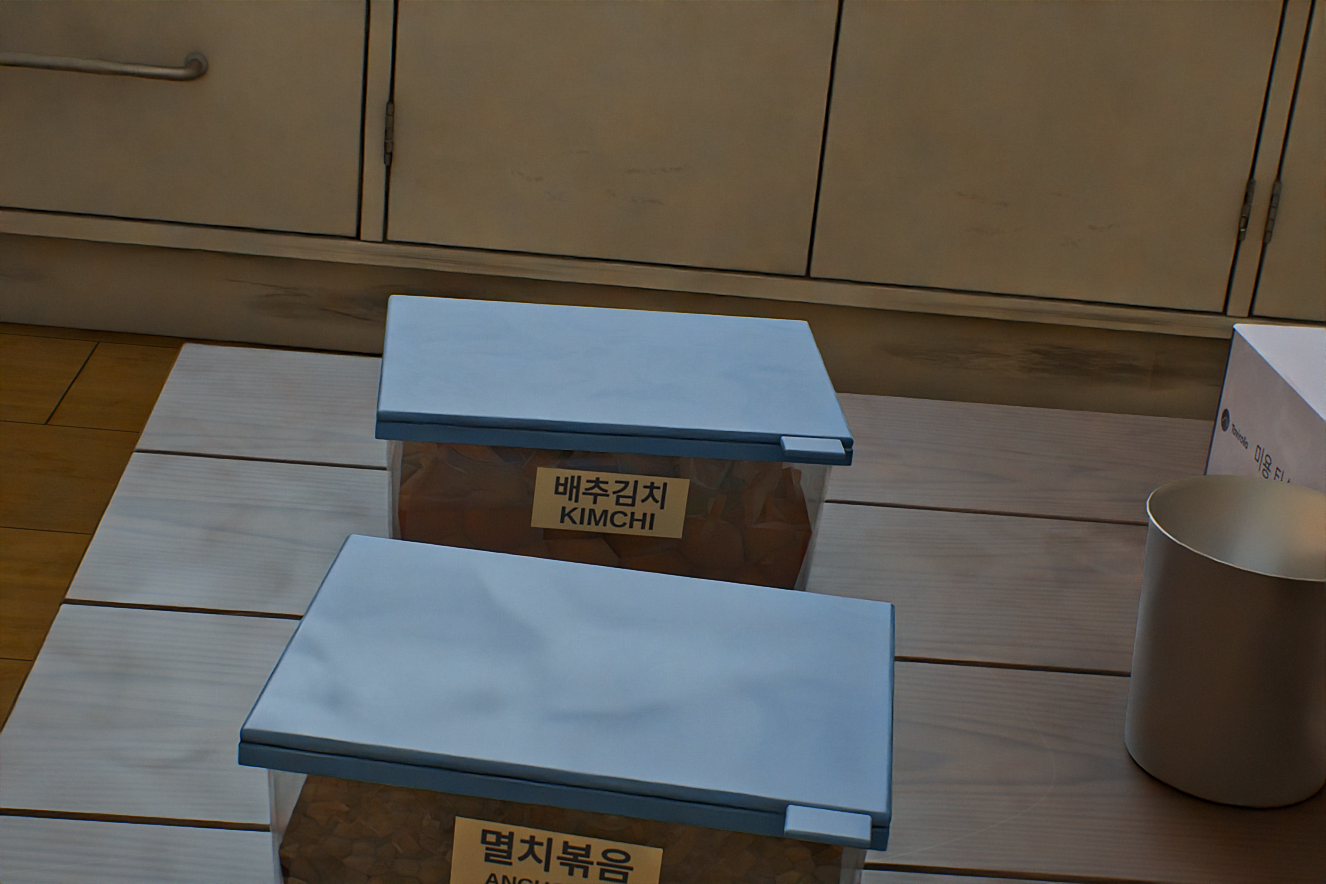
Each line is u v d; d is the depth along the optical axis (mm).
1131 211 1820
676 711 573
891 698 591
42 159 1802
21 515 1564
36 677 699
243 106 1786
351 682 572
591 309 846
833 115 1790
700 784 542
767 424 757
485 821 552
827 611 633
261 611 752
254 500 831
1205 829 680
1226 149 1801
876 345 1904
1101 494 909
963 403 989
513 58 1772
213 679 708
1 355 1829
